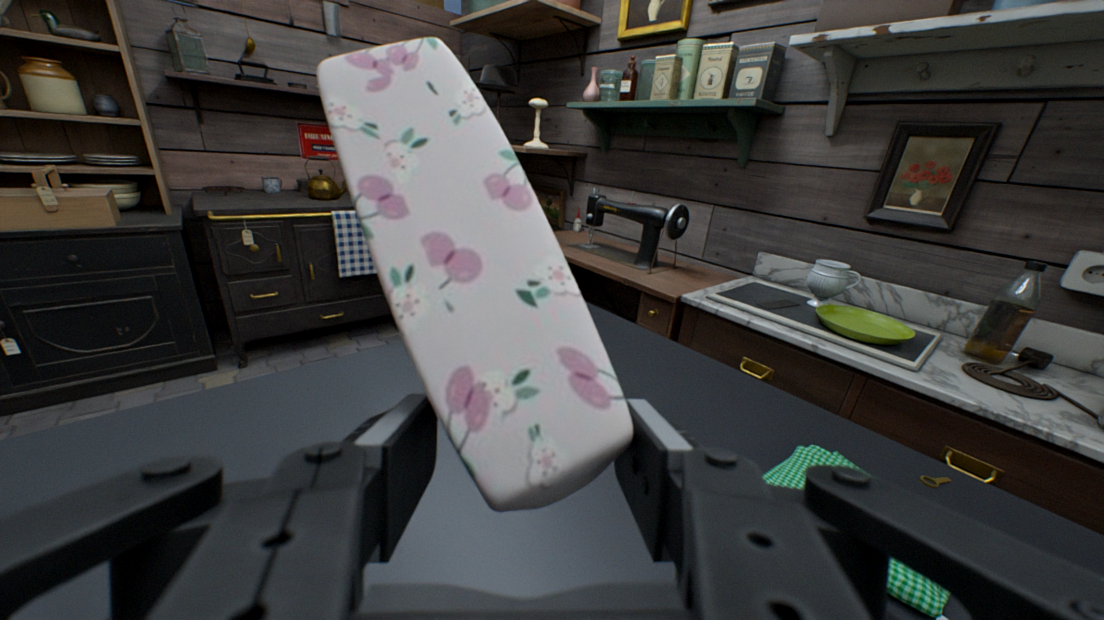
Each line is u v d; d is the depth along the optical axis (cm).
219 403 63.8
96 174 186.0
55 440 54.1
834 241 127.5
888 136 113.0
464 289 8.9
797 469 58.7
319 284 212.2
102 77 177.6
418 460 9.1
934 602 41.2
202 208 173.9
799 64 126.1
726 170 149.5
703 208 159.4
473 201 9.6
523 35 210.8
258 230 187.5
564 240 184.7
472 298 8.9
